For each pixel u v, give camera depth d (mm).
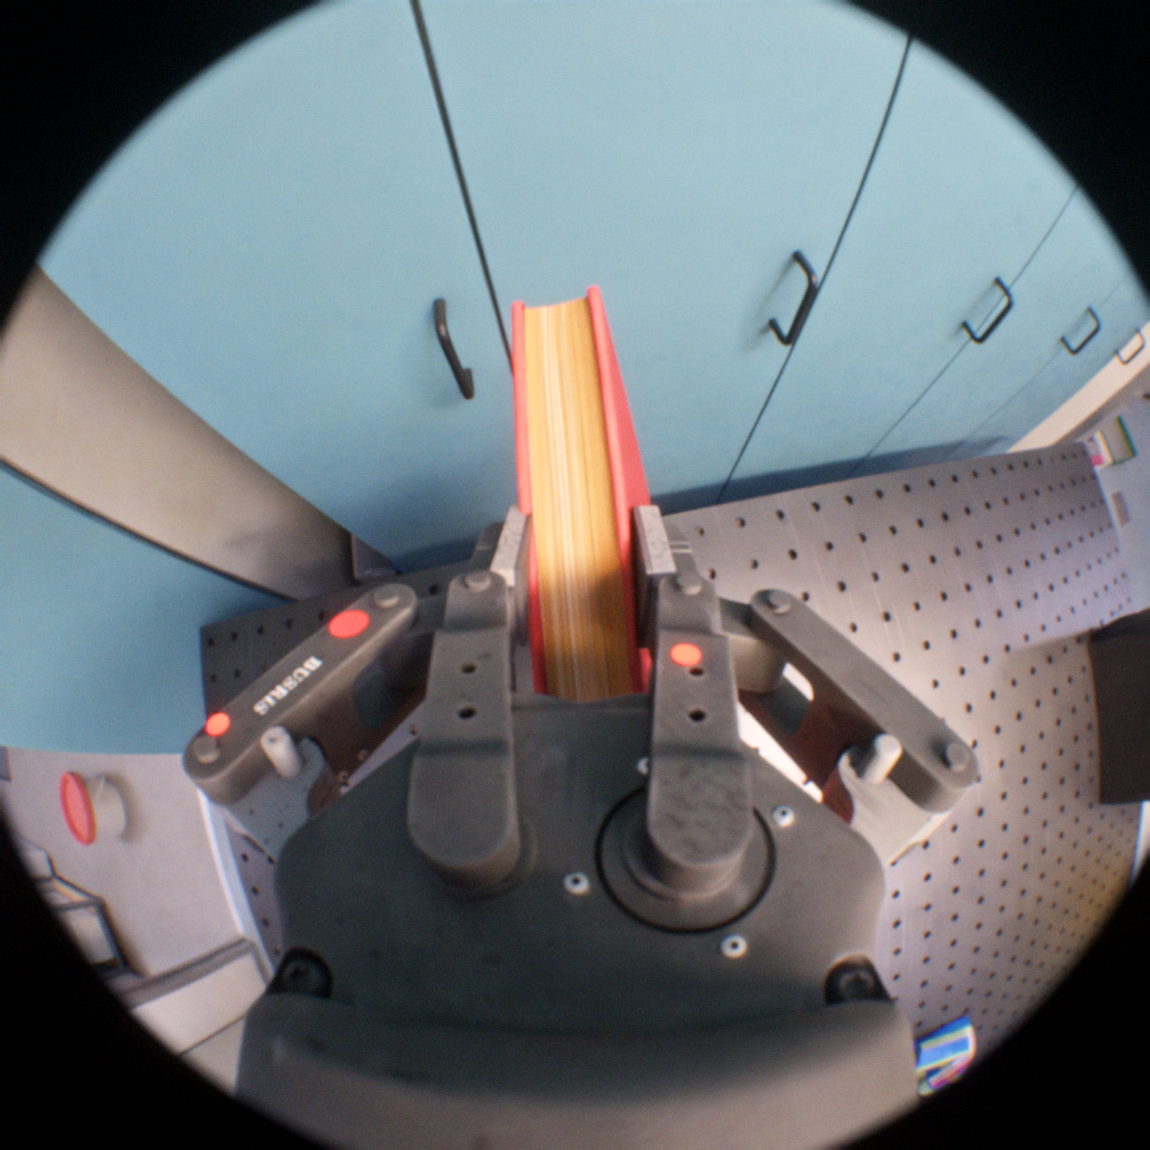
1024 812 427
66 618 347
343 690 80
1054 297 352
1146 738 308
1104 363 499
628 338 437
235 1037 661
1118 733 379
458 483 645
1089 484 537
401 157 205
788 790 60
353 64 126
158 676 517
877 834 58
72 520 367
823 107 188
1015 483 544
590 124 211
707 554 539
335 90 140
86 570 393
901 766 63
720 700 67
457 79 160
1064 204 189
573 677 123
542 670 122
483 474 638
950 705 476
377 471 562
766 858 51
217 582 698
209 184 159
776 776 63
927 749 62
